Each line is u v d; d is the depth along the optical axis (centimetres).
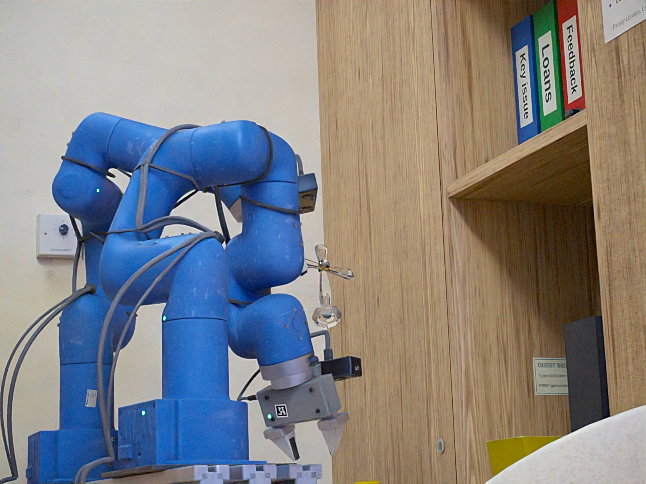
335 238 294.8
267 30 307.4
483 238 246.4
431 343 247.9
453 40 253.0
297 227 181.0
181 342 158.3
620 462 105.9
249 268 180.0
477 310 242.8
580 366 199.0
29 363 271.9
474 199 247.4
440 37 252.1
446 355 242.0
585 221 255.3
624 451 106.0
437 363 245.3
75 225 215.2
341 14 297.5
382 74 274.7
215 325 159.6
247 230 180.4
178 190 178.0
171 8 299.8
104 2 294.2
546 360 245.7
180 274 159.9
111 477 161.6
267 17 308.1
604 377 194.4
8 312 272.5
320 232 301.6
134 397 278.3
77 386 195.2
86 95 288.2
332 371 184.3
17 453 267.3
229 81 301.2
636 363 187.3
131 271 163.3
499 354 242.5
